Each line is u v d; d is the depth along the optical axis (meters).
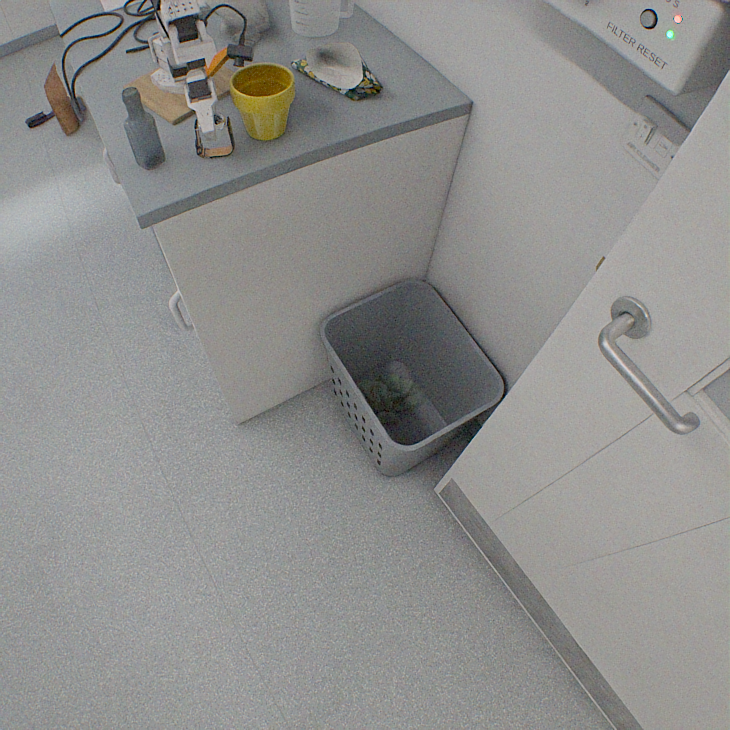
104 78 0.887
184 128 0.820
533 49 0.723
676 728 0.887
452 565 1.386
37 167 1.995
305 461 1.497
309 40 0.969
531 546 1.088
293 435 1.530
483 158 0.962
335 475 1.483
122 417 1.518
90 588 1.286
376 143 0.872
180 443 1.495
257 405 1.496
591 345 0.631
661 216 0.452
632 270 0.517
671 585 0.709
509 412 0.892
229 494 1.437
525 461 0.928
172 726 1.147
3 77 2.322
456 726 1.193
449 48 0.885
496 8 0.739
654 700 0.919
